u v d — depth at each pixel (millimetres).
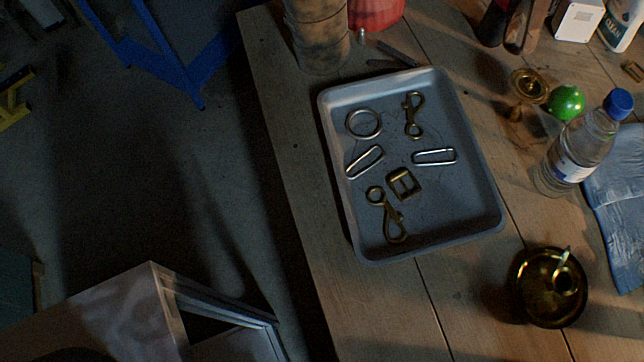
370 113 636
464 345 492
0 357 496
